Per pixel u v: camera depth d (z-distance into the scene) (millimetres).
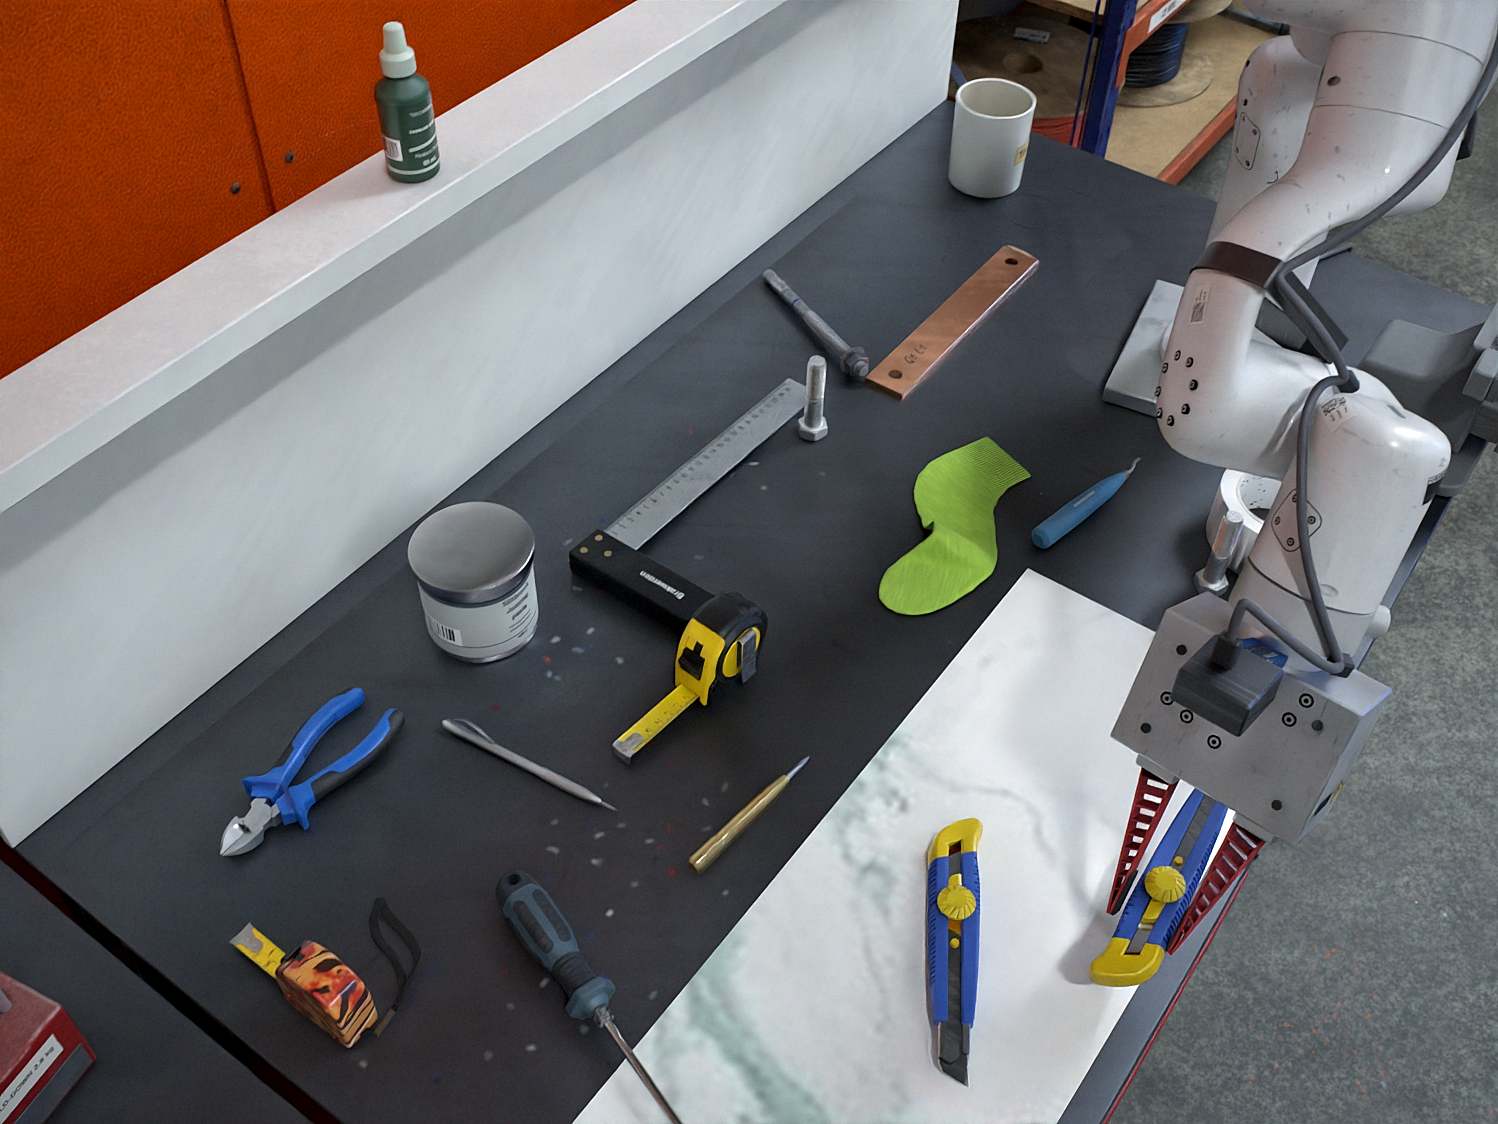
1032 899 1003
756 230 1486
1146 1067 1869
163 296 901
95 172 1118
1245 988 1946
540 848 1021
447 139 1029
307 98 1259
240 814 1032
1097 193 1593
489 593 1072
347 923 977
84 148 1101
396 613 1162
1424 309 1471
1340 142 820
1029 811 1051
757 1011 942
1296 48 1105
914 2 1546
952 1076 902
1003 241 1526
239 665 1122
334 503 1132
